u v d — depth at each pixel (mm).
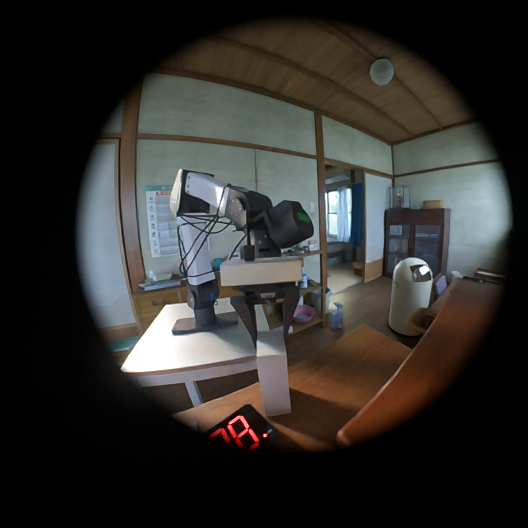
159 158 1200
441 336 129
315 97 1754
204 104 1333
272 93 1641
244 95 1515
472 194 2002
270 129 1699
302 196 1972
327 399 247
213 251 1494
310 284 1656
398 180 3006
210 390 967
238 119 1513
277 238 261
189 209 425
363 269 2800
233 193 295
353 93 1659
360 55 1137
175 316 507
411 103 1726
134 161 1090
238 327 467
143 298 897
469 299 179
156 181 1207
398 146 2902
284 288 221
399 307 1455
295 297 217
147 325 907
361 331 428
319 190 2081
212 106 1372
